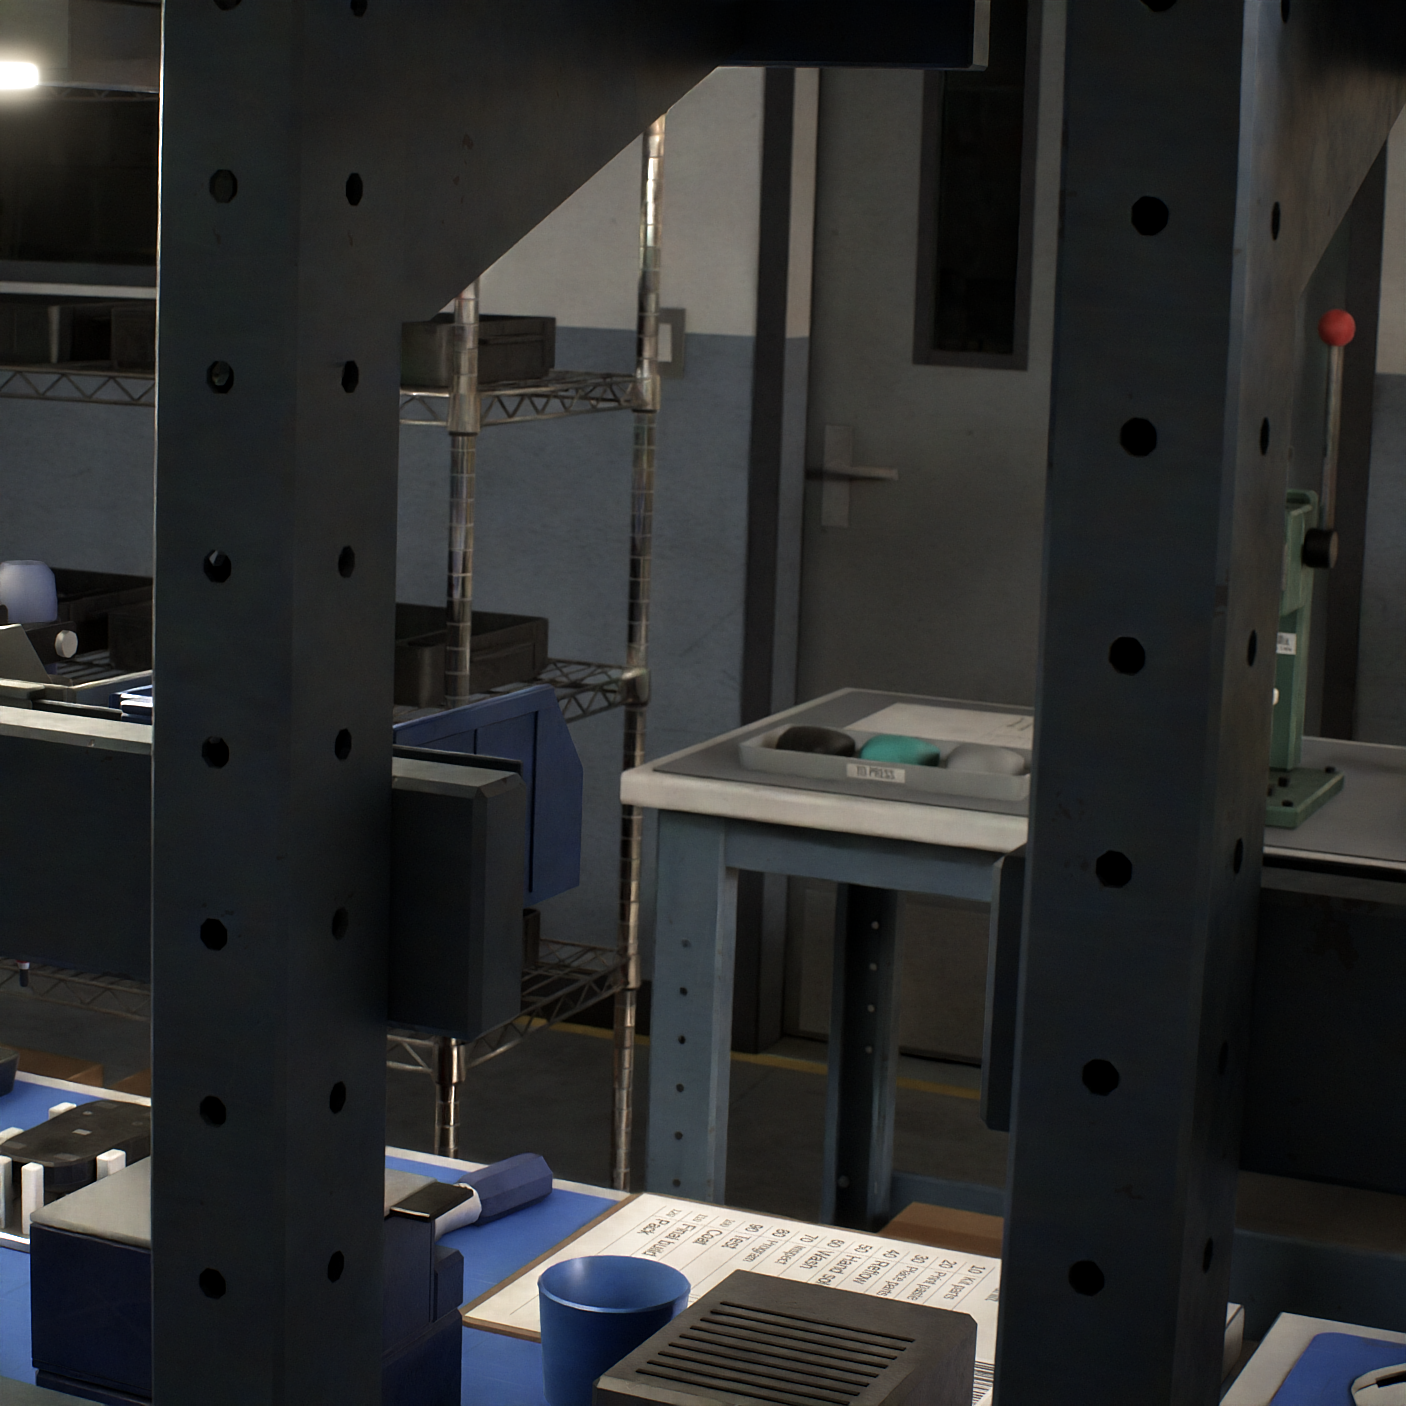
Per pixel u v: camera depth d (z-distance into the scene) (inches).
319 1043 31.92
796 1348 48.48
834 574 194.37
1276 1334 58.35
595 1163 172.71
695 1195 116.68
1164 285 26.02
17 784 35.43
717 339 191.32
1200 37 25.60
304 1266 32.04
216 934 33.15
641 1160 173.48
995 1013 30.10
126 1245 46.93
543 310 196.75
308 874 31.40
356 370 31.42
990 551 189.31
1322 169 32.02
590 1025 201.18
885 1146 135.22
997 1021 30.10
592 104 37.68
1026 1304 27.72
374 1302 33.57
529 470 198.60
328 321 30.75
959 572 190.42
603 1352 52.87
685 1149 116.64
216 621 30.97
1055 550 26.76
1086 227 26.28
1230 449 25.97
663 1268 55.02
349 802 32.06
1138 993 26.88
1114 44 25.96
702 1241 62.55
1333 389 109.78
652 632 195.86
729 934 115.65
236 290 30.39
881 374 191.27
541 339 126.58
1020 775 114.47
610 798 198.70
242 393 30.50
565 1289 55.09
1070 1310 27.53
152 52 42.43
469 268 35.11
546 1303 53.51
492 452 199.71
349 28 30.58
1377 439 172.83
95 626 133.34
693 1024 115.84
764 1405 46.15
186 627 31.15
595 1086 187.79
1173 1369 27.26
